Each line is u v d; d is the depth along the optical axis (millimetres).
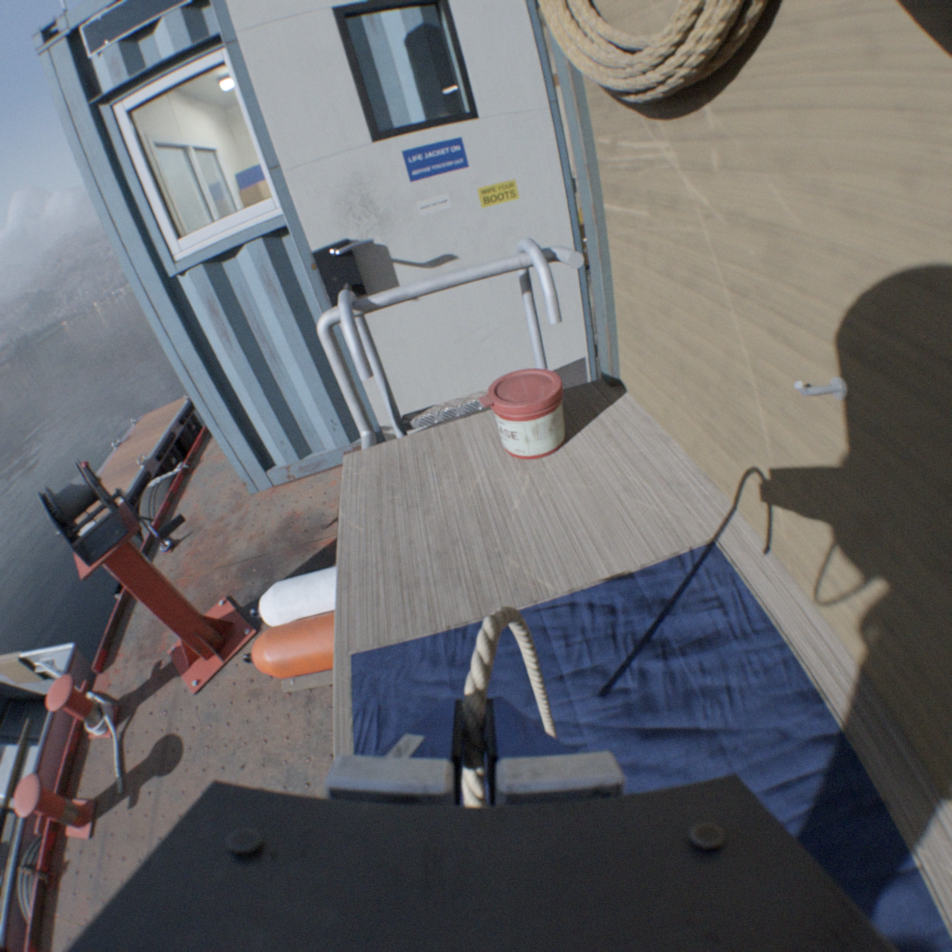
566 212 1572
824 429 294
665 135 349
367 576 525
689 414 518
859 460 262
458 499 595
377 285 1441
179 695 1341
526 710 358
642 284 525
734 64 224
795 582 373
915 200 150
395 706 387
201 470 2618
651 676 351
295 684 1286
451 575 498
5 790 1222
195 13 973
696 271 401
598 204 539
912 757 213
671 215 403
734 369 396
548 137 1385
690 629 374
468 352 1716
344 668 431
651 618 395
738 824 55
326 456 2191
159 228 1416
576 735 329
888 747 228
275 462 2201
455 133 1266
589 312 1857
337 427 2113
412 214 1362
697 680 335
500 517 551
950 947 93
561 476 581
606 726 328
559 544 496
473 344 1708
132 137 1176
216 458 2687
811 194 224
